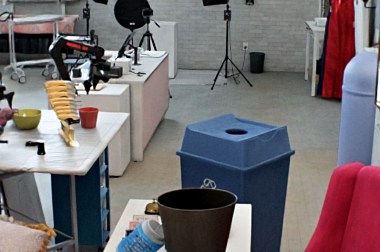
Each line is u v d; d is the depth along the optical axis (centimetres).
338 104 816.9
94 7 1042.0
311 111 778.0
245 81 954.7
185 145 378.1
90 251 405.0
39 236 221.6
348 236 262.0
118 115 365.6
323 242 263.9
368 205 251.1
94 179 386.1
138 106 568.8
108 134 327.3
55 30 1013.3
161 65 669.9
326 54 819.6
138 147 578.5
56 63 357.6
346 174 261.1
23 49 1028.9
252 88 905.9
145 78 573.1
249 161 353.5
